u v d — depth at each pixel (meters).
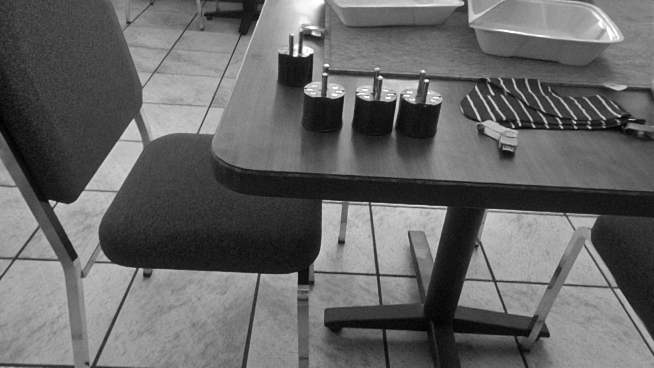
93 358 1.183
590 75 0.761
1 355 1.177
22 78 0.697
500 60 0.792
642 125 0.617
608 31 0.801
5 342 1.206
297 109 0.619
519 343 1.297
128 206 0.895
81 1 0.868
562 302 1.421
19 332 1.230
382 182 0.508
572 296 1.443
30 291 1.336
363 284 1.428
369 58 0.765
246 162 0.513
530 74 0.751
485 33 0.779
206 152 1.056
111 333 1.242
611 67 0.794
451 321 1.250
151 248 0.836
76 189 0.798
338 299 1.376
